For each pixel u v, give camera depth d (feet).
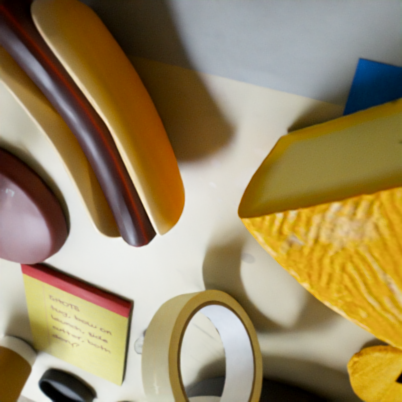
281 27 0.789
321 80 0.822
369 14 0.731
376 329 0.836
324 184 0.737
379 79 0.785
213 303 1.212
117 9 0.871
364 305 0.810
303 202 0.733
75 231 1.343
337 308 0.837
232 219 1.105
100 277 1.444
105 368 1.772
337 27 0.759
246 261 1.177
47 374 1.987
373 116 0.795
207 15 0.820
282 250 0.794
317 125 0.871
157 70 0.927
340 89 0.820
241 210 0.805
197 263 1.246
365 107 0.823
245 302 1.278
